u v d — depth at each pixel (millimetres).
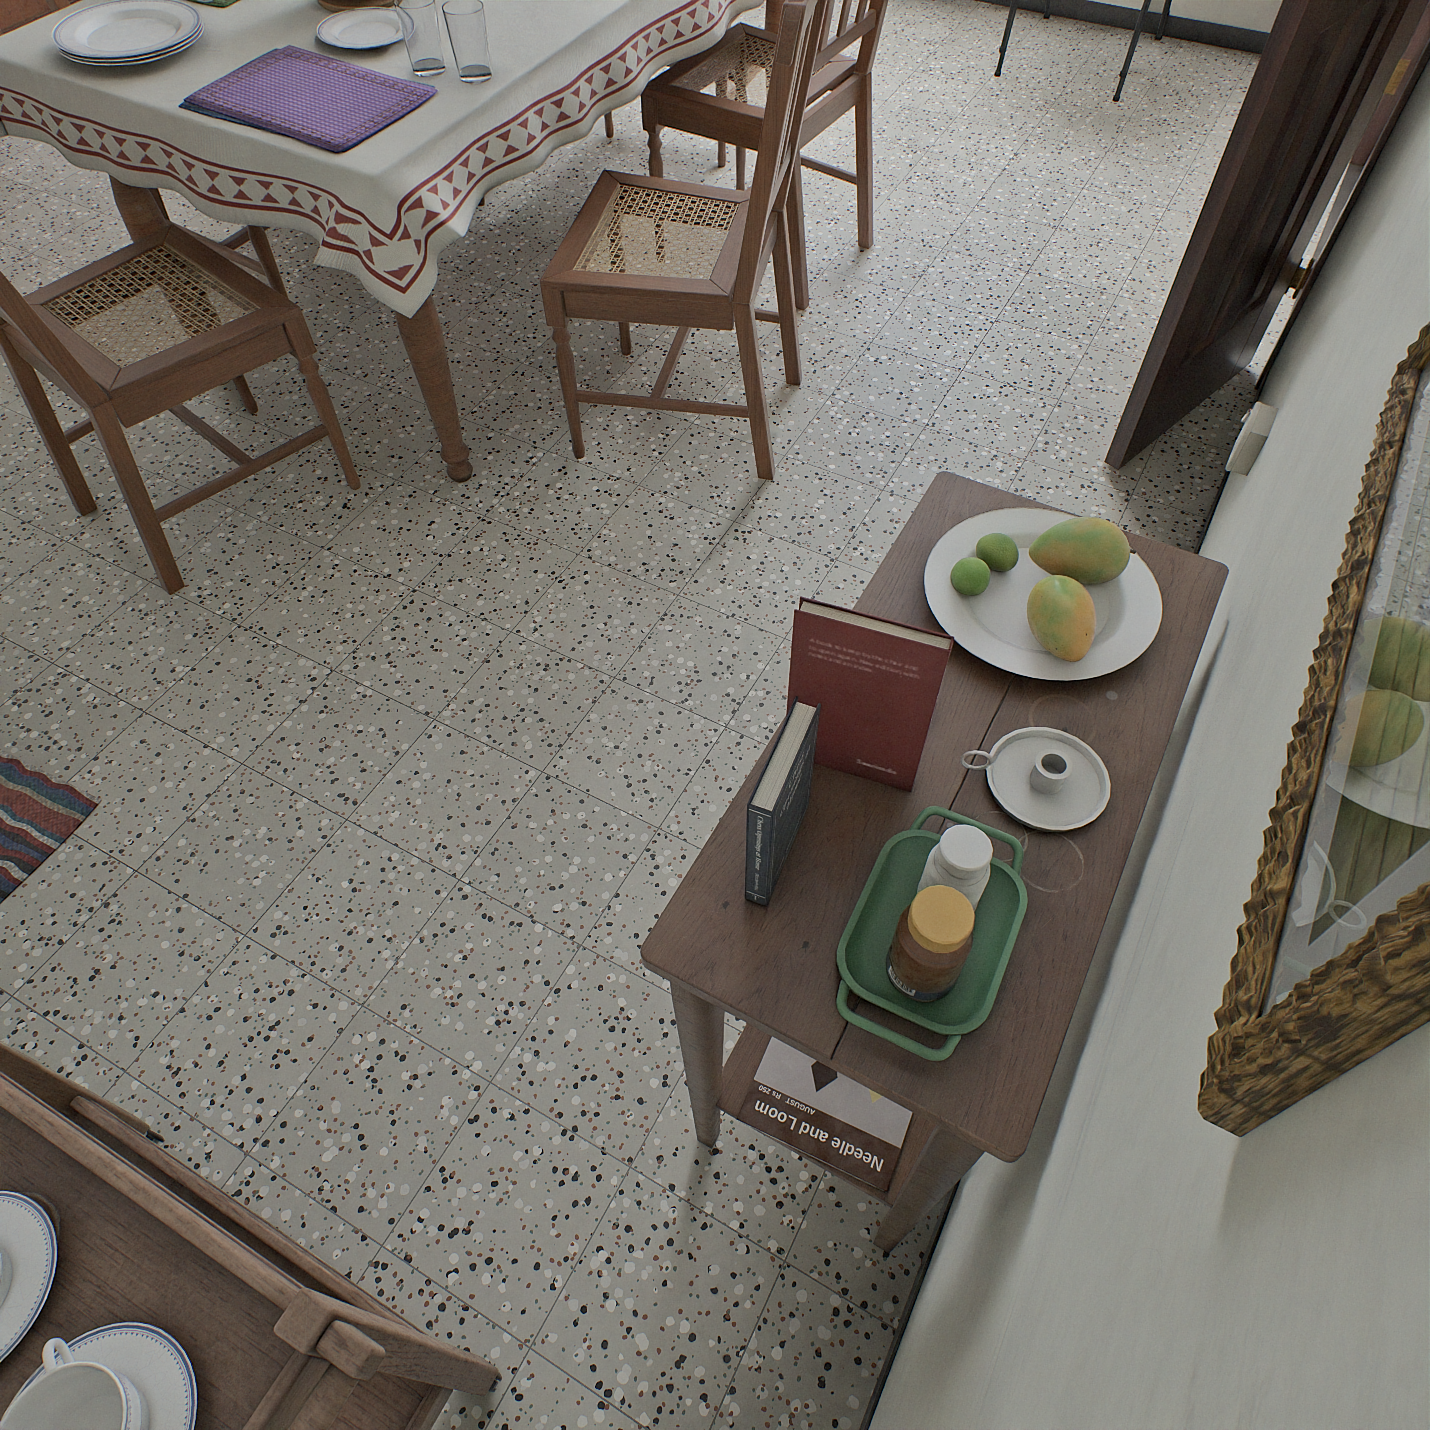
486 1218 1445
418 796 1854
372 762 1898
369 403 2518
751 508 2291
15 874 1763
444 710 1967
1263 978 433
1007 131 3304
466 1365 1120
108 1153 861
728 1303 1382
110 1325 781
